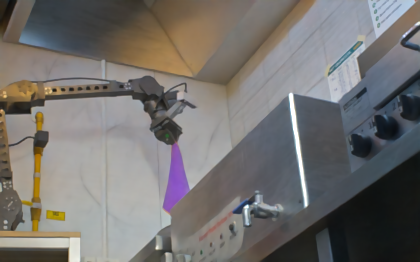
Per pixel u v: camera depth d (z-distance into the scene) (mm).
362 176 1147
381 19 2333
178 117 3117
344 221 1249
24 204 2551
